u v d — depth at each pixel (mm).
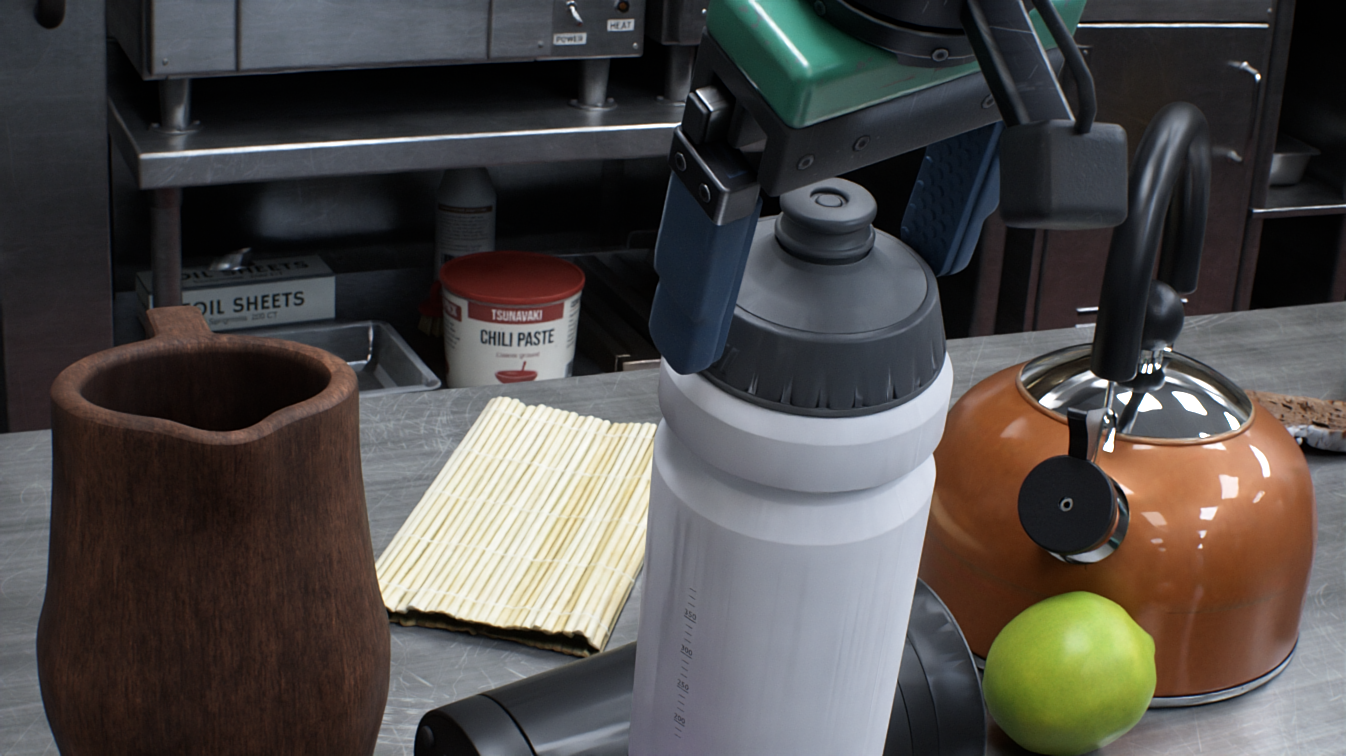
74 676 681
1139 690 802
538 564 947
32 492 994
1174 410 877
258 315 3045
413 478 1042
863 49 406
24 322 2410
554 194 3519
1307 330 1349
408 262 3456
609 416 1134
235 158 2434
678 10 2622
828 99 407
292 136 2491
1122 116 2955
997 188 490
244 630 668
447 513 989
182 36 2365
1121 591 851
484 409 1106
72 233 2394
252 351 737
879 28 402
